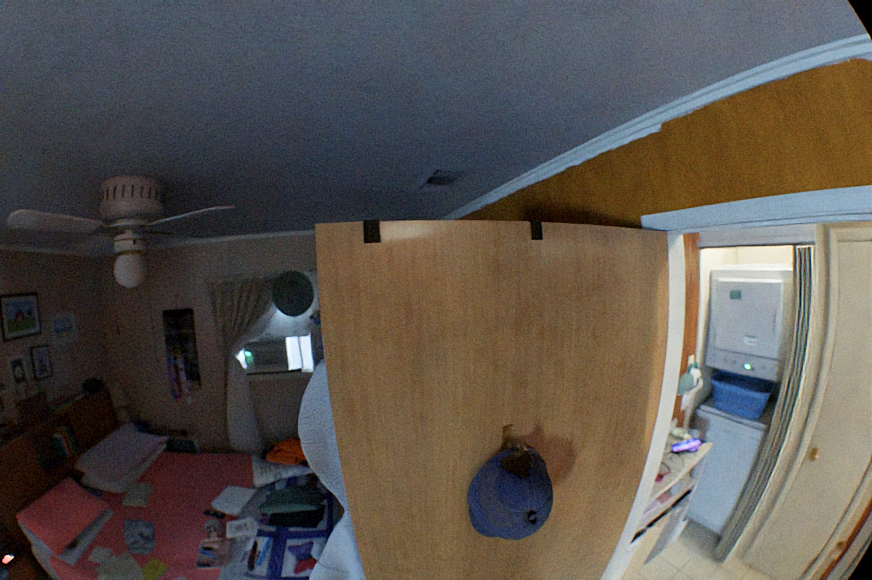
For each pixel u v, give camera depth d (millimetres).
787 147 248
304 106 626
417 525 494
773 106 246
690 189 542
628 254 588
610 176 812
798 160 229
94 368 1759
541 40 409
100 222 663
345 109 668
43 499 570
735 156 392
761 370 954
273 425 2455
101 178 673
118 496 1129
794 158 238
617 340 588
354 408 458
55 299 1344
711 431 1248
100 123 411
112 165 625
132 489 1183
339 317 447
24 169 368
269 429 2447
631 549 866
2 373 686
